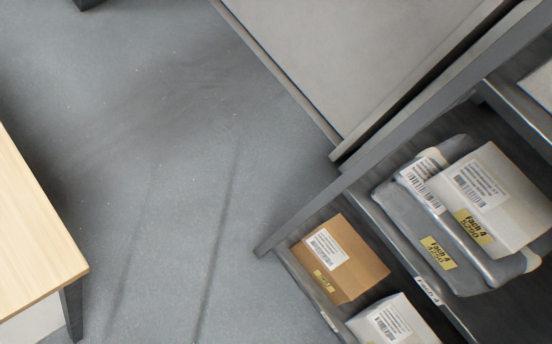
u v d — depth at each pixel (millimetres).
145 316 1567
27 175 770
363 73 1568
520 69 722
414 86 1343
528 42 642
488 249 913
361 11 1465
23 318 1346
